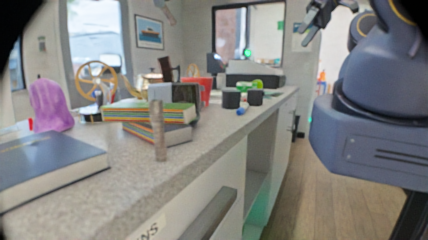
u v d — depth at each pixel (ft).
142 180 0.749
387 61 0.669
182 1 11.482
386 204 5.503
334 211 5.313
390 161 0.772
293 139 10.575
